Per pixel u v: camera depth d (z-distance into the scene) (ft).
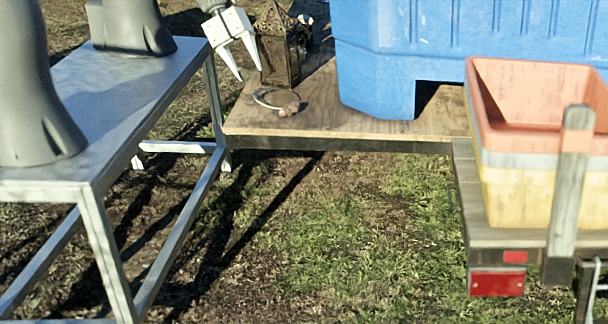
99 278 7.097
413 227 8.891
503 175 4.929
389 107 6.802
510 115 6.564
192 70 7.784
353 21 6.414
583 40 6.735
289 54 7.153
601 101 6.053
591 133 4.665
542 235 5.369
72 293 6.936
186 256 7.731
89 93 6.598
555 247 5.180
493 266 5.360
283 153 10.212
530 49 6.689
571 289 8.095
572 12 6.549
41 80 5.177
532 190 5.165
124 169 9.260
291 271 7.721
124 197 8.627
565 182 4.857
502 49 6.637
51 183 5.120
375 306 7.368
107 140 5.806
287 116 6.739
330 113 6.939
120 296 5.798
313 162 10.153
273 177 9.592
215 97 8.822
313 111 6.929
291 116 6.751
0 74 4.944
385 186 9.759
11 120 5.118
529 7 6.458
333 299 7.380
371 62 6.550
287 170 9.814
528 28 6.564
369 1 6.178
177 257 7.689
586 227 5.507
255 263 7.750
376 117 6.878
